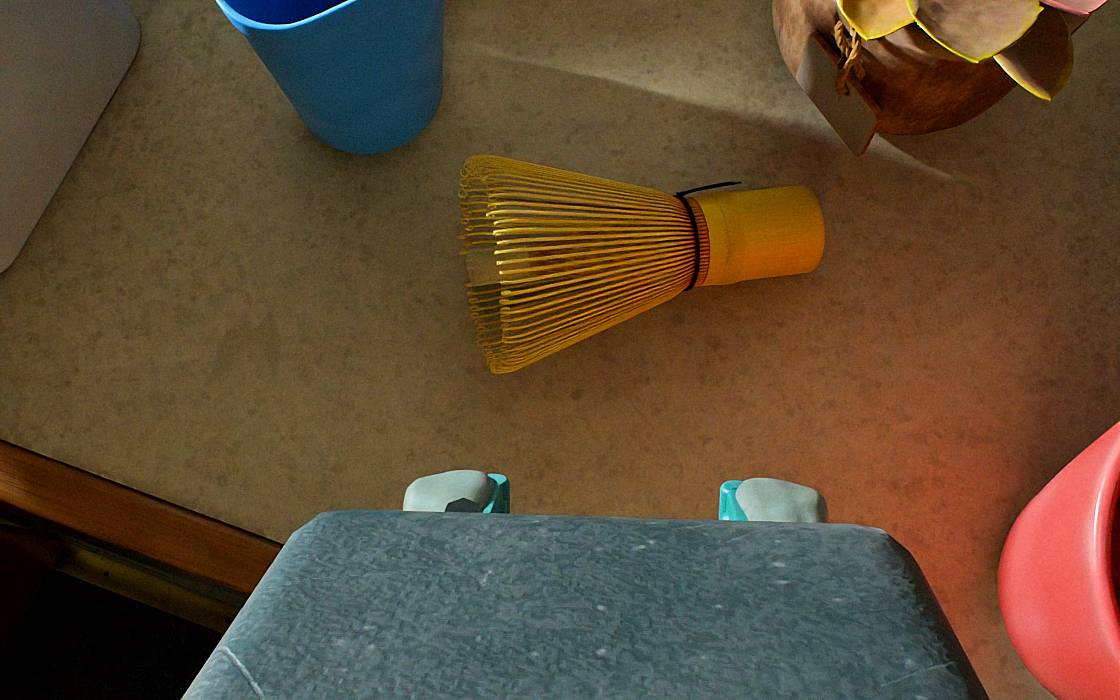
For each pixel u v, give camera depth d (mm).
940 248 354
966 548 331
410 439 339
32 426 339
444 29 373
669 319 348
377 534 51
